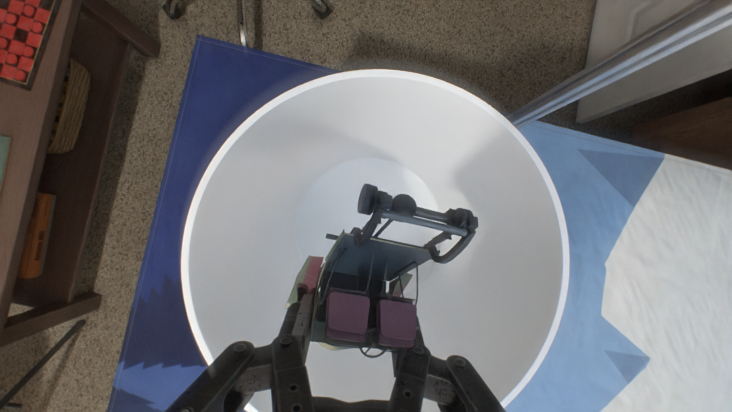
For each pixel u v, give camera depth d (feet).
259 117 0.847
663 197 2.153
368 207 0.412
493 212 1.286
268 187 1.297
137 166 4.591
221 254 1.014
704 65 3.106
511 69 4.934
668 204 2.155
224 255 1.036
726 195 2.181
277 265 1.554
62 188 4.095
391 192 2.016
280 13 4.717
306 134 1.185
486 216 1.360
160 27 4.611
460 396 0.467
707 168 2.172
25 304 4.067
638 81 3.871
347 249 0.535
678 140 3.694
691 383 2.165
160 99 4.611
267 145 1.023
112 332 4.570
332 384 1.126
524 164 0.941
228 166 0.894
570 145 2.112
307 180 1.814
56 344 4.195
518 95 4.941
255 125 0.862
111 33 4.132
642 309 2.143
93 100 4.118
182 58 4.630
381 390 1.134
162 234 1.951
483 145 1.063
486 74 4.909
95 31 4.120
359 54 4.789
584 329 2.118
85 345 4.547
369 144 1.653
